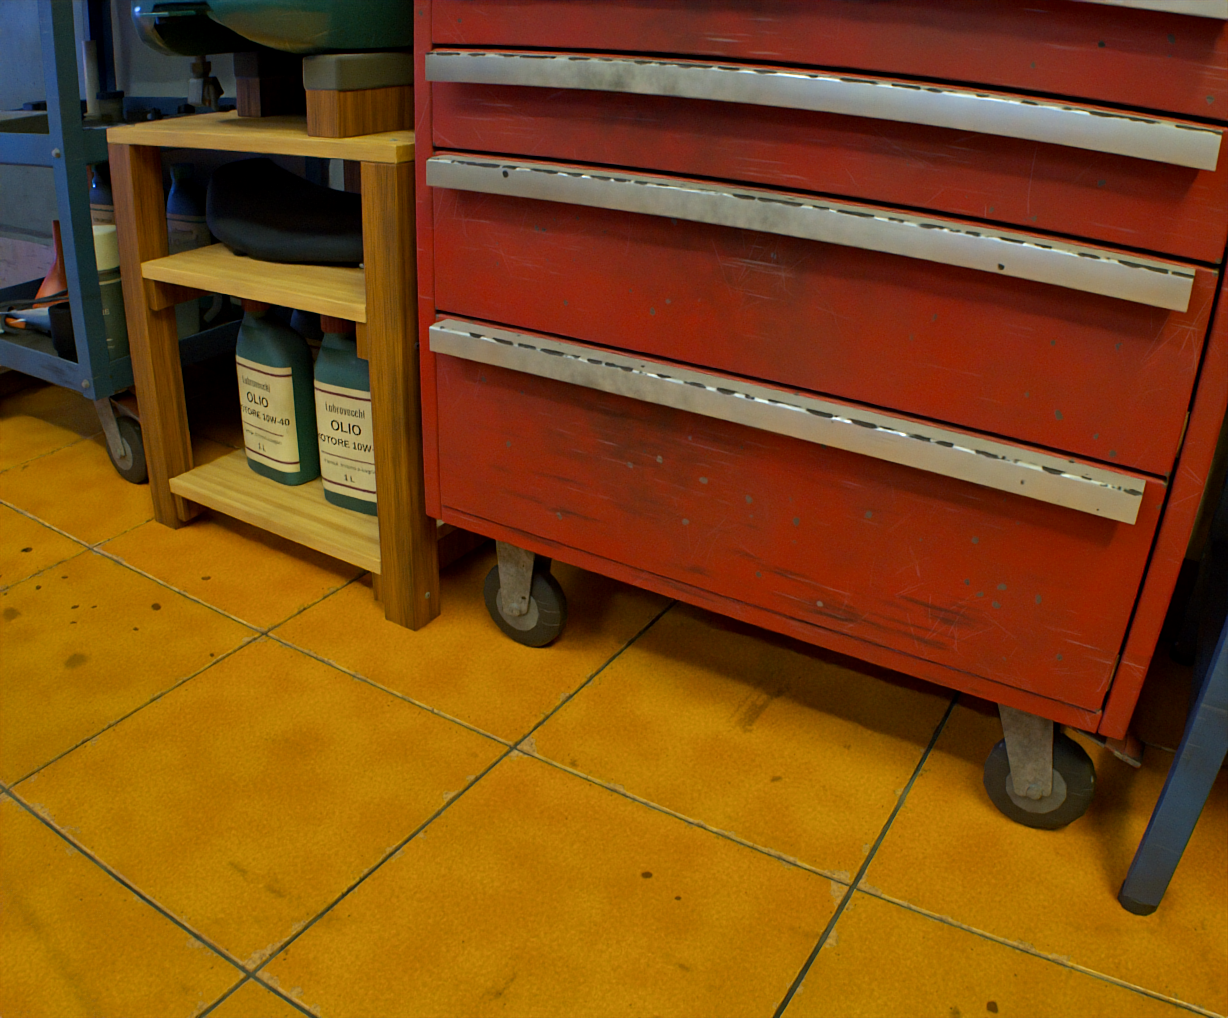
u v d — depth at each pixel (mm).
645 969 747
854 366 766
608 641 1147
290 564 1272
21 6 1885
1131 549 701
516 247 885
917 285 718
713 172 767
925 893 817
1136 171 610
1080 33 596
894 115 656
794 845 869
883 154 695
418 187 921
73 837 830
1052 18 601
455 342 925
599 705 1042
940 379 734
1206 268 610
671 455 881
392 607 1154
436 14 838
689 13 727
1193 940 756
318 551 1304
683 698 1057
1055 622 752
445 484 1033
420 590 1137
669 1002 719
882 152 695
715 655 1128
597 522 949
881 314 740
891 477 783
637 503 918
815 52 691
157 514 1350
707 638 1158
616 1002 718
